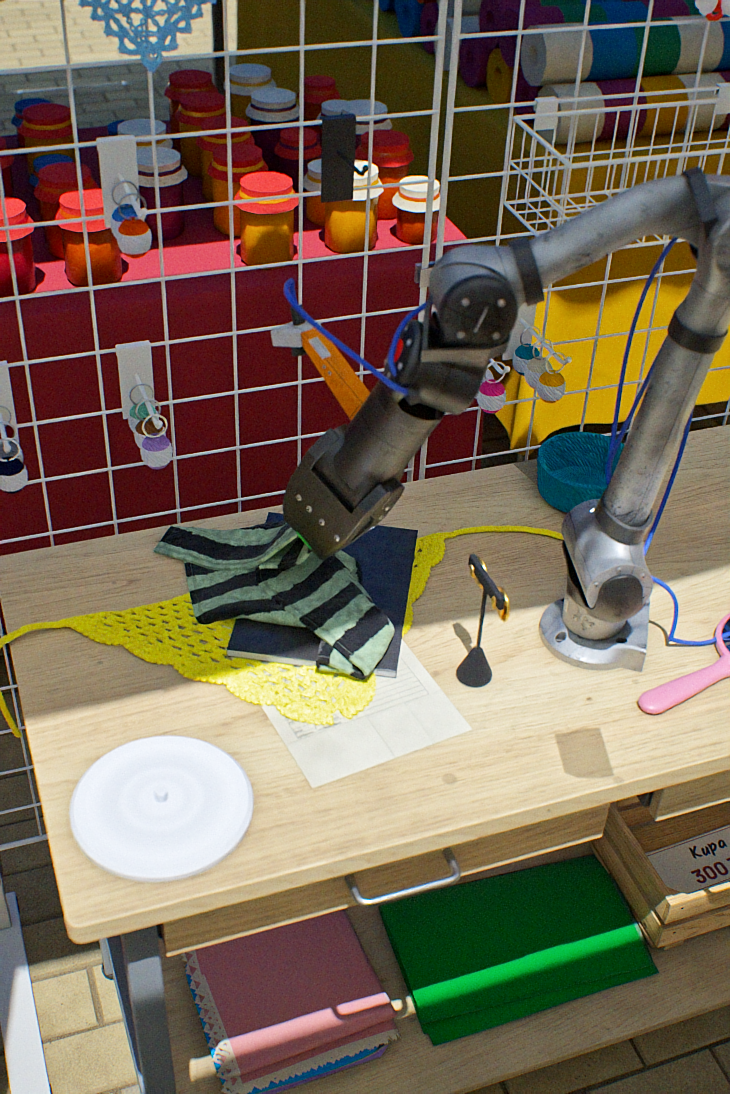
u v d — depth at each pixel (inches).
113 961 65.13
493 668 49.79
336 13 125.95
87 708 47.35
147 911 40.53
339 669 48.45
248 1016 59.94
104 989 70.83
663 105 54.16
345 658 48.78
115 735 46.33
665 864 69.01
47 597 52.22
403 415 43.00
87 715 47.07
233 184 77.45
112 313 72.19
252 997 60.92
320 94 92.53
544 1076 67.59
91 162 88.64
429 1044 61.44
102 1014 69.70
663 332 101.63
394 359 42.23
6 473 49.59
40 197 74.12
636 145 94.81
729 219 39.17
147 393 54.31
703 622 52.36
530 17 93.76
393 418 43.24
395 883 46.36
